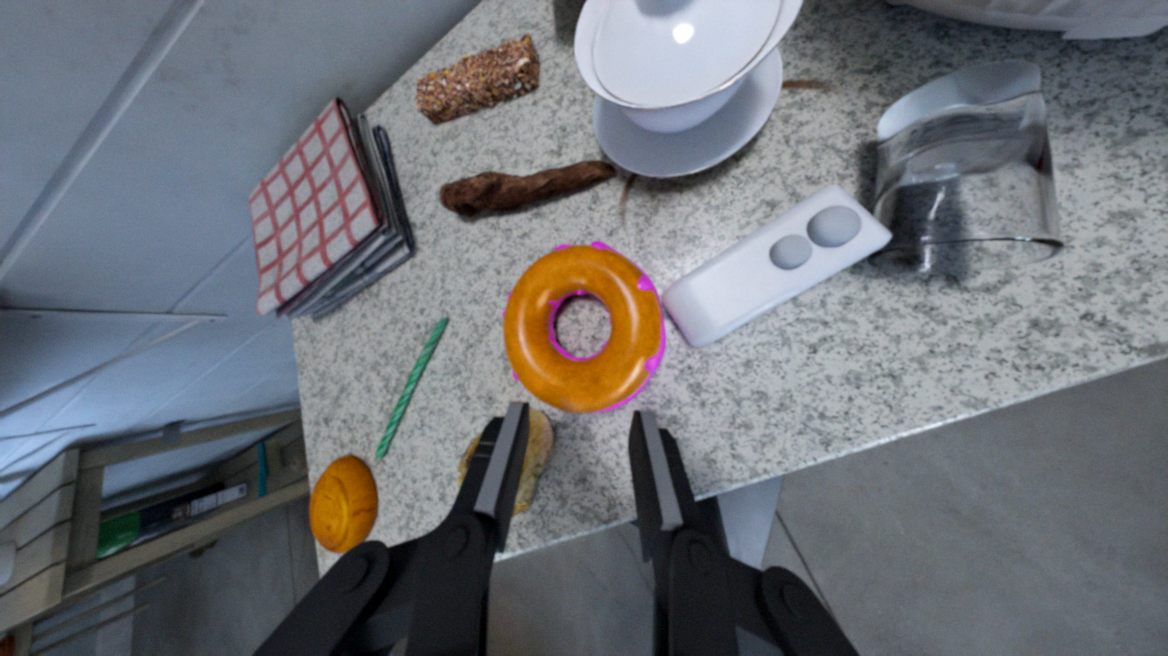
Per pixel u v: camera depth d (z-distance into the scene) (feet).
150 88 0.818
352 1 0.829
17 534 2.322
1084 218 0.382
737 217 0.534
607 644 3.001
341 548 0.692
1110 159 0.382
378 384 0.794
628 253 0.598
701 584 0.192
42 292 1.192
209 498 4.051
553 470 0.583
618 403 0.476
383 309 0.833
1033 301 0.386
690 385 0.518
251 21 0.785
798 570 2.563
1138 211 0.366
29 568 2.126
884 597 2.352
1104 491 2.052
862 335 0.444
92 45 0.715
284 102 0.969
